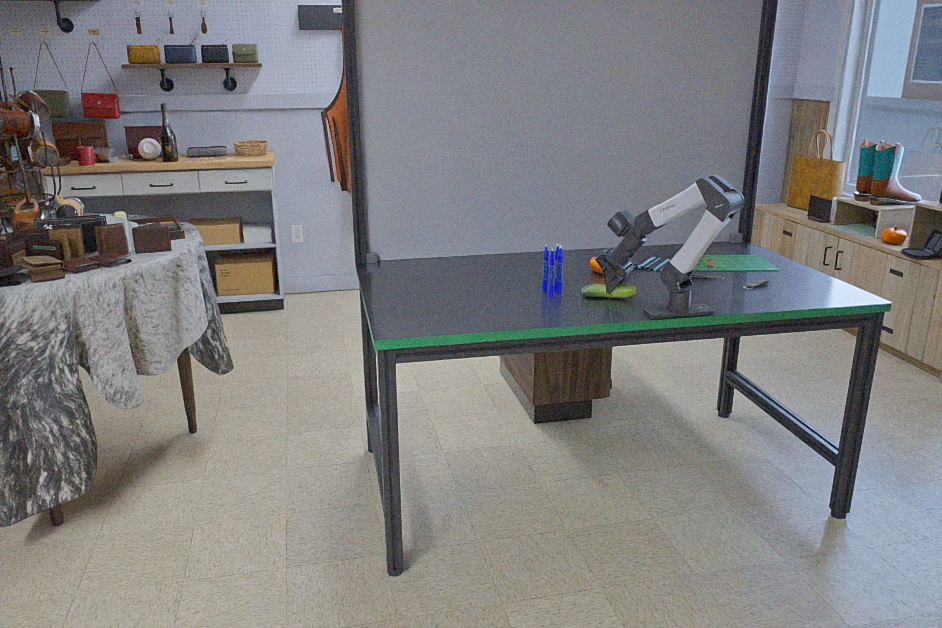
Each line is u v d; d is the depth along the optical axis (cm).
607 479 289.8
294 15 463.6
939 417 336.9
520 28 275.4
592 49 282.6
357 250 285.0
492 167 289.1
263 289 476.9
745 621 217.5
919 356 381.5
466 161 286.5
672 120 296.9
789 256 477.6
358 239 283.9
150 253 268.8
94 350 244.2
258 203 490.6
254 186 449.1
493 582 234.1
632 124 294.3
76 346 239.4
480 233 296.2
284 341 430.0
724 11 287.6
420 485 286.6
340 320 463.0
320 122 485.7
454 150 284.4
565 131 290.2
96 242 261.7
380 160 280.4
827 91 510.0
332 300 500.4
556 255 248.6
